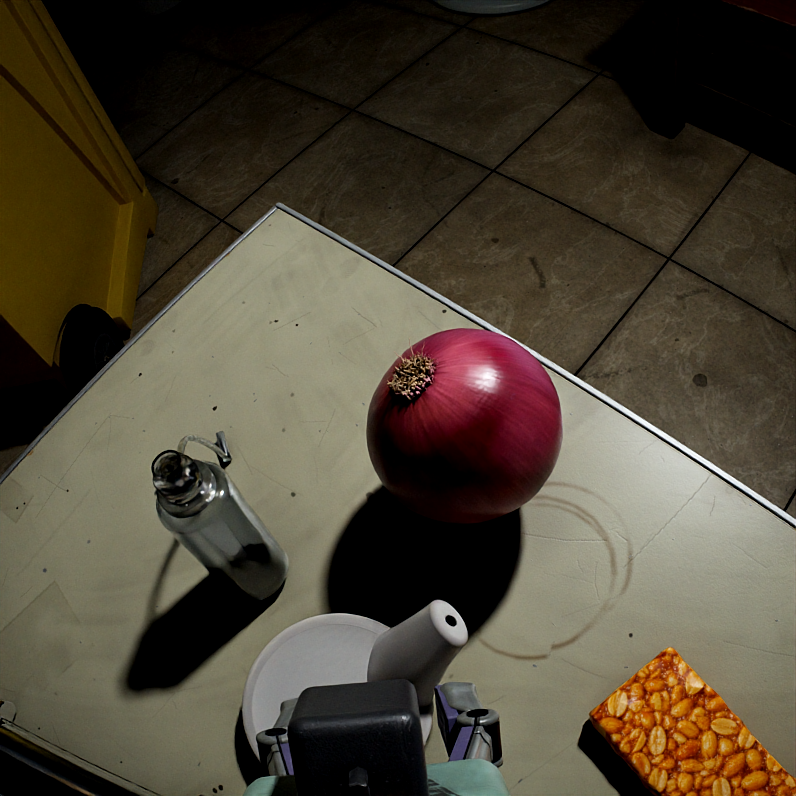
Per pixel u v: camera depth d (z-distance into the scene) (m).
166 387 0.405
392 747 0.119
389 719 0.120
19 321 1.083
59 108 1.216
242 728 0.303
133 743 0.306
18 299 1.085
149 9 2.145
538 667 0.294
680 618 0.291
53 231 1.211
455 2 1.788
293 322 0.410
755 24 1.082
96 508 0.375
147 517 0.366
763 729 0.258
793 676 0.266
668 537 0.310
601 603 0.302
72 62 1.238
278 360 0.399
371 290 0.410
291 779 0.141
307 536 0.345
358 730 0.119
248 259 0.441
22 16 1.064
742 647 0.278
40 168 1.176
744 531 0.303
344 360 0.390
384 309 0.402
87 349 1.224
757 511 0.306
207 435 0.384
